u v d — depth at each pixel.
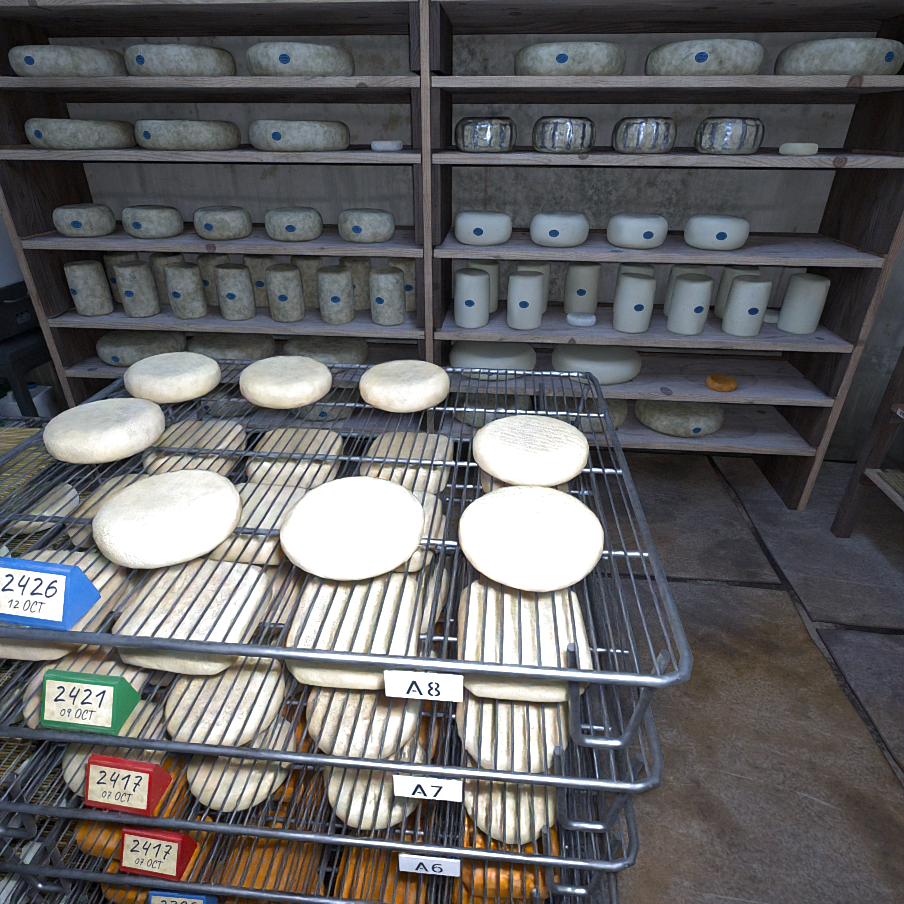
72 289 2.137
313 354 2.180
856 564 1.988
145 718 0.651
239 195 2.294
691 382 2.173
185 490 0.468
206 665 0.468
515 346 2.260
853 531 2.150
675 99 1.981
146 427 0.580
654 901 1.121
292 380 0.672
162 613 0.491
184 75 1.784
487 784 0.587
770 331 2.068
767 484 2.430
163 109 2.168
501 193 2.204
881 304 2.280
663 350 2.445
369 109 2.107
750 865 1.176
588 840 0.674
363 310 2.280
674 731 1.436
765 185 2.119
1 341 2.240
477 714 0.533
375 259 2.369
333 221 2.313
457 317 2.083
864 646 1.673
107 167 2.291
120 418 0.579
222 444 0.751
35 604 0.383
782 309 2.053
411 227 2.260
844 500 2.071
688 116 2.037
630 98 1.991
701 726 1.449
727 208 2.166
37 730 0.439
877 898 1.127
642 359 2.385
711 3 1.601
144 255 2.447
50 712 0.438
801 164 1.701
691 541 2.093
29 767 0.637
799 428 2.215
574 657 0.383
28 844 0.833
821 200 2.123
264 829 0.480
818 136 2.028
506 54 1.993
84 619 0.501
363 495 0.461
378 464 0.707
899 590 1.877
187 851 0.551
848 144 1.982
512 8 1.683
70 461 0.556
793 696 1.526
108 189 2.331
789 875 1.161
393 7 1.676
